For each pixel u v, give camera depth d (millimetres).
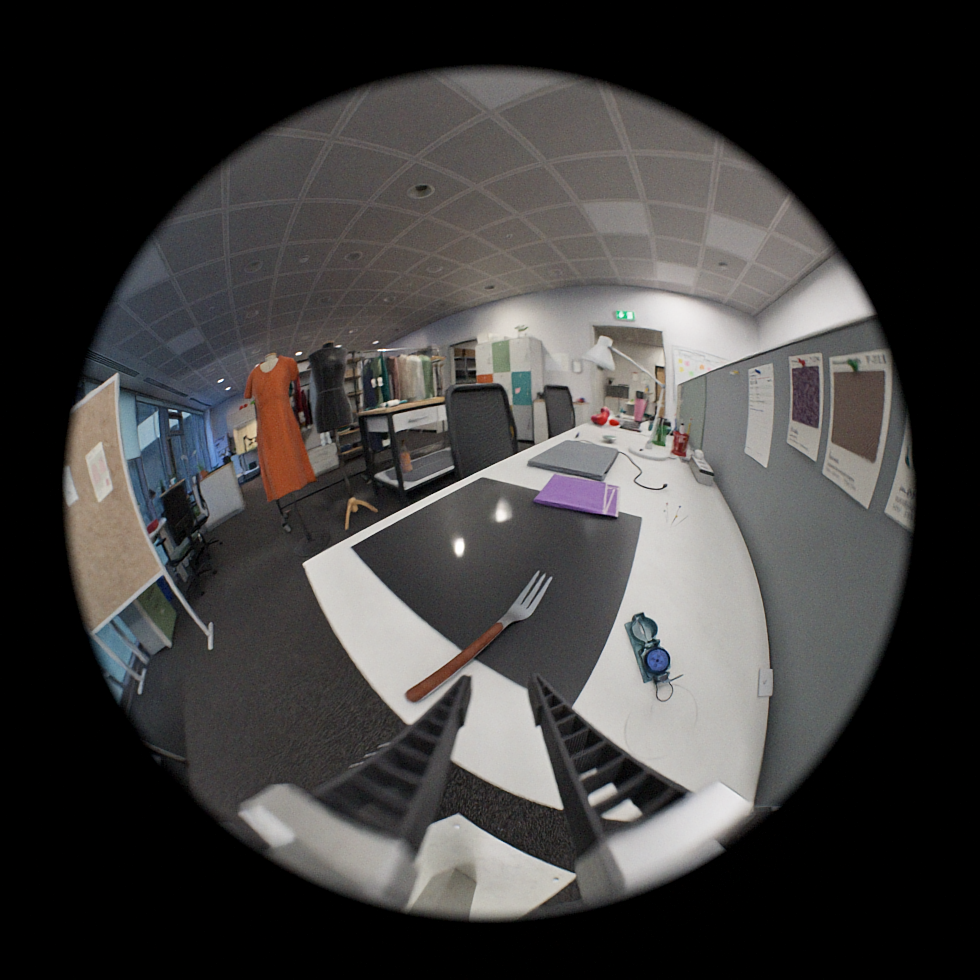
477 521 410
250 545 1402
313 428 3260
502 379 3666
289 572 1188
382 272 1706
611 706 114
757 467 220
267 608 836
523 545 342
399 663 173
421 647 194
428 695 144
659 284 1530
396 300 2773
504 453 1078
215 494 1612
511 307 3345
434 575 292
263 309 1056
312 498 2392
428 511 451
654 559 276
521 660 178
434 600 253
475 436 909
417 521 418
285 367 963
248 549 1339
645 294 1880
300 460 1302
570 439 953
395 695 139
